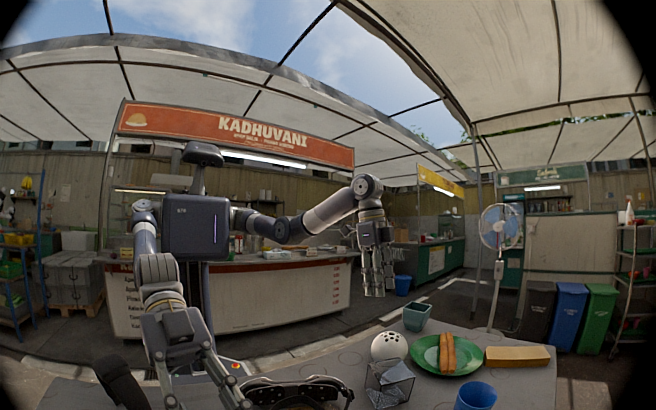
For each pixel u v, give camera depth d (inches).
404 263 130.29
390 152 135.76
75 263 46.96
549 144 72.68
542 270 46.54
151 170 118.53
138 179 112.83
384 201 260.58
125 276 44.01
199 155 28.10
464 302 93.25
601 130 31.73
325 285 85.86
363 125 94.09
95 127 71.73
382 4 33.03
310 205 195.93
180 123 53.52
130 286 44.63
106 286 39.71
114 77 42.26
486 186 169.96
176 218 26.27
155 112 48.32
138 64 39.04
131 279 45.10
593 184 69.16
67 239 67.06
